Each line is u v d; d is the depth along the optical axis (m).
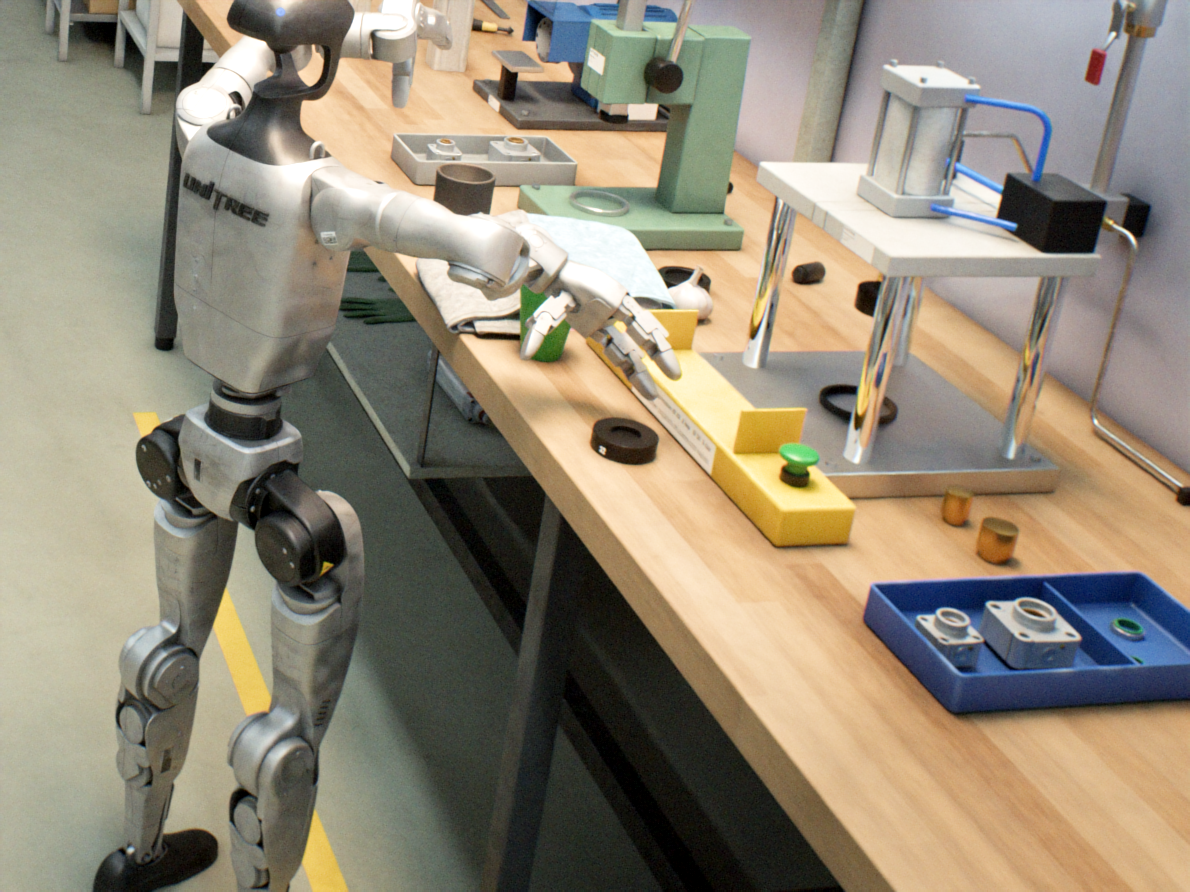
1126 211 2.195
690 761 2.990
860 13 2.780
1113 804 1.532
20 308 4.403
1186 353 2.142
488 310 2.311
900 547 1.904
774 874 2.751
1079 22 2.326
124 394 4.030
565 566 2.125
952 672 1.627
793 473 1.911
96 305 4.460
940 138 2.004
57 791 2.778
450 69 3.426
